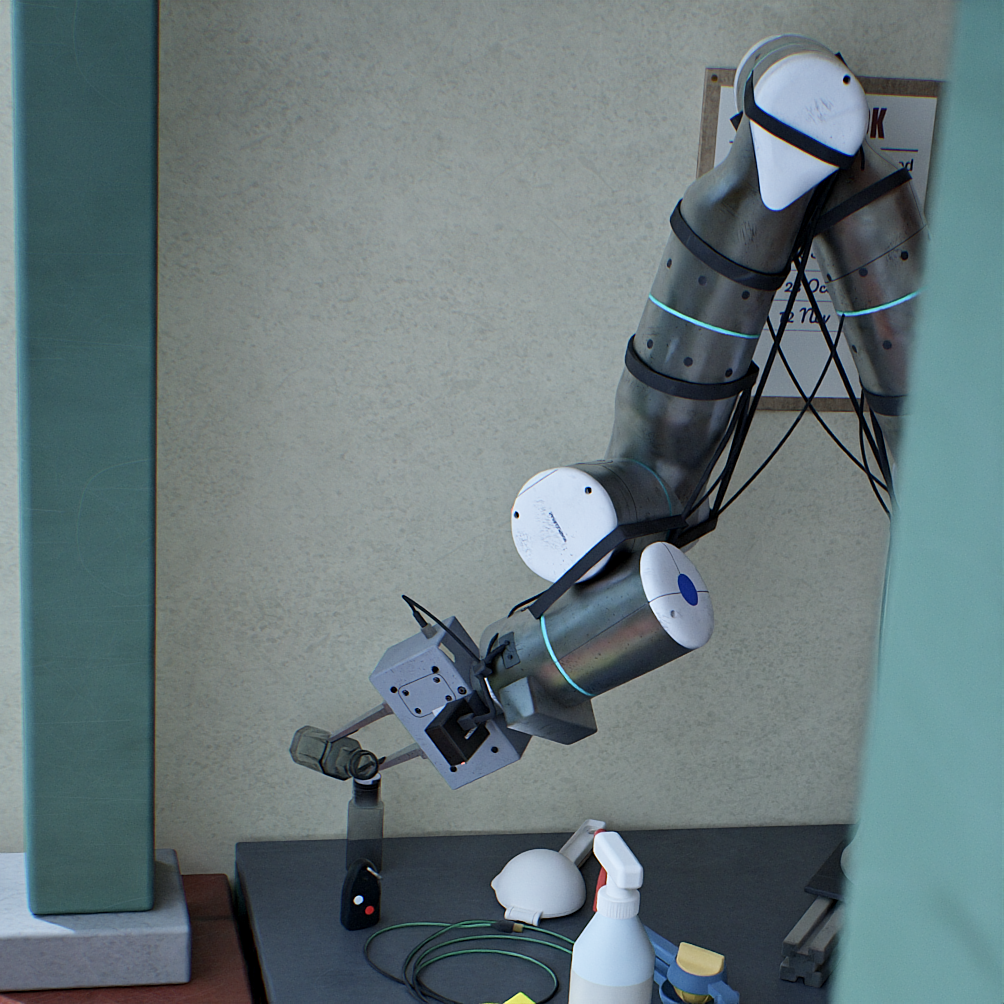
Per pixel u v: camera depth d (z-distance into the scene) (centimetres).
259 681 253.3
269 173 233.9
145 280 214.5
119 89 207.9
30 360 214.7
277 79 230.8
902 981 14.0
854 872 14.8
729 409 233.0
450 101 235.6
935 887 13.5
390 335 242.9
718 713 268.1
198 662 250.8
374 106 234.0
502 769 264.1
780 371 253.8
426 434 247.7
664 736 267.5
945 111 13.2
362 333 242.1
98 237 212.1
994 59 12.4
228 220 234.6
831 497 261.7
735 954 245.9
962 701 13.0
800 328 252.6
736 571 262.2
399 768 261.0
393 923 244.9
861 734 273.7
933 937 13.5
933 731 13.4
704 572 261.3
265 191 234.4
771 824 275.2
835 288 235.7
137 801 232.9
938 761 13.4
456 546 253.1
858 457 260.7
